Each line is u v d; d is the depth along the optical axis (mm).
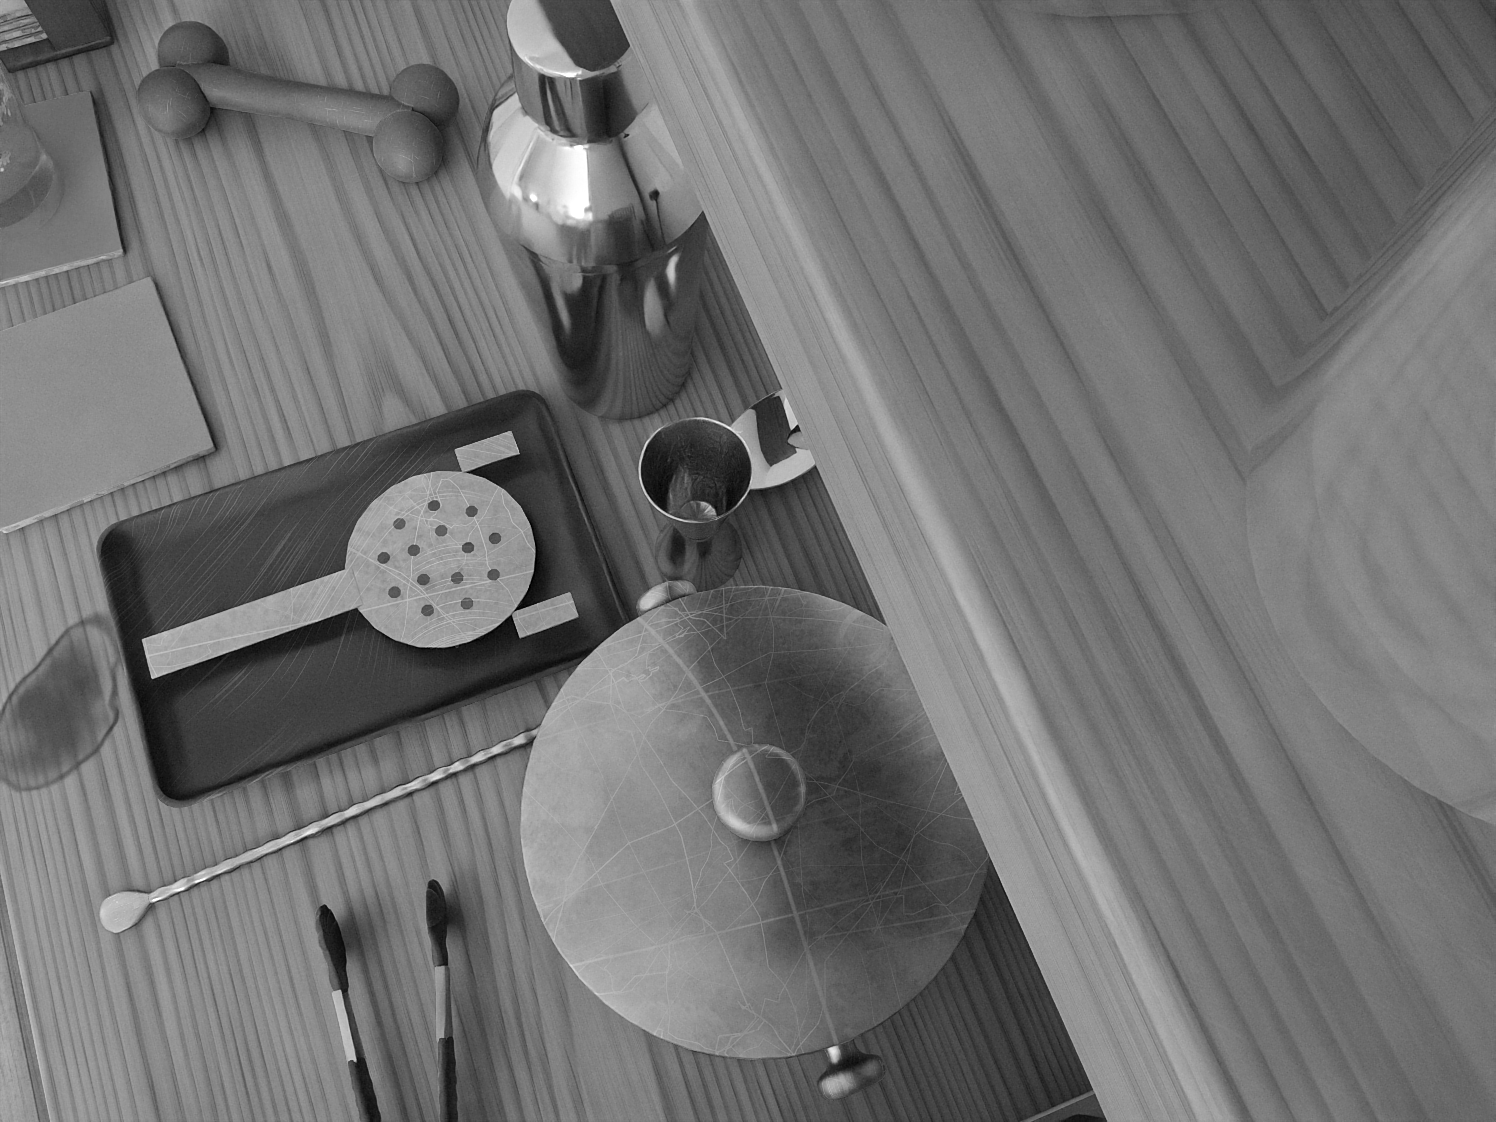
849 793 414
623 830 409
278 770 542
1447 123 145
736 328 634
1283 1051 112
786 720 422
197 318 629
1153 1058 118
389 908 540
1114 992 122
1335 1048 112
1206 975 114
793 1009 396
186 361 622
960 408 132
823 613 440
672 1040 395
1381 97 146
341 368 622
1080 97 145
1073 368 133
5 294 631
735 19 147
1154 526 128
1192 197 141
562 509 596
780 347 161
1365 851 118
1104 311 136
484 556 575
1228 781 120
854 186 140
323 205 652
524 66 418
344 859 546
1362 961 115
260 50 683
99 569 586
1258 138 144
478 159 480
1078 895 122
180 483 601
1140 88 145
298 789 555
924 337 134
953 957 539
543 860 411
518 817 553
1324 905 116
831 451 154
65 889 539
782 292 151
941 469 129
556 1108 516
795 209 140
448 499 583
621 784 414
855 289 136
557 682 573
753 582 591
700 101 157
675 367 587
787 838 408
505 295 638
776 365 166
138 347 617
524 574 572
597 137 442
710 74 148
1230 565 127
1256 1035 112
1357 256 139
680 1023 396
